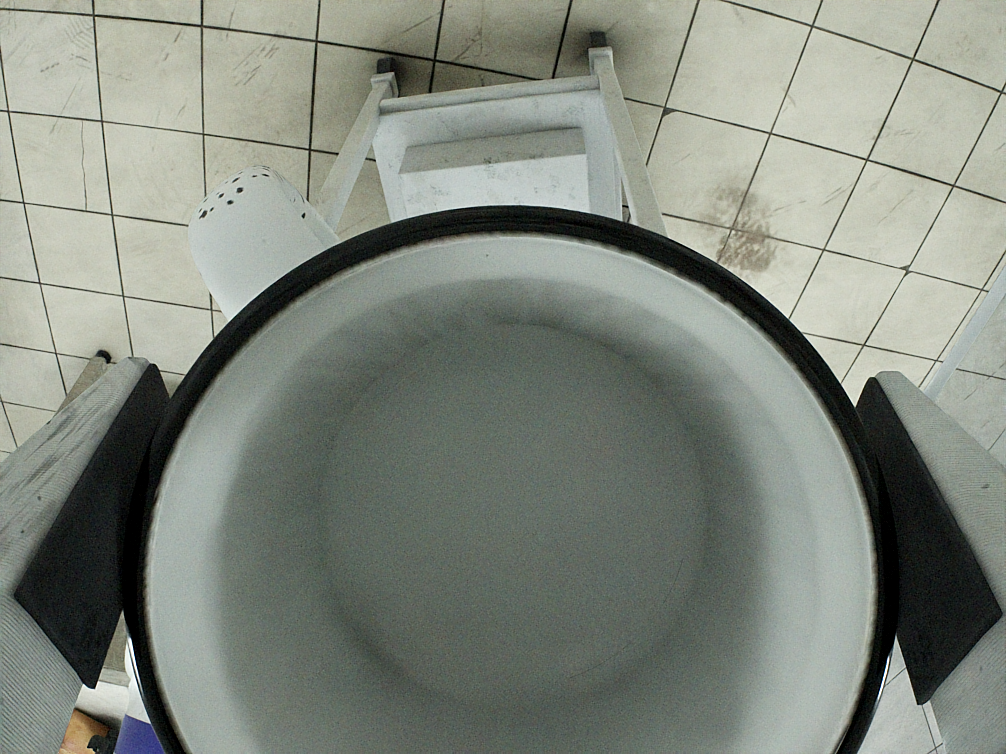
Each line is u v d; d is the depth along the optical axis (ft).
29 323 5.275
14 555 0.218
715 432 0.403
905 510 0.267
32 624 0.217
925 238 4.649
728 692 0.351
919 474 0.258
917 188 4.416
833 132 4.212
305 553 0.444
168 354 5.453
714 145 4.309
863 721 0.262
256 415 0.304
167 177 4.500
